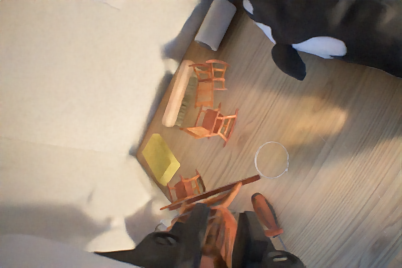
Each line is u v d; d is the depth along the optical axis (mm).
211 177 448
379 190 259
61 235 285
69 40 380
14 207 272
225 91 456
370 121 280
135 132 590
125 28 436
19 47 326
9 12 284
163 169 508
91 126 502
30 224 267
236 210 401
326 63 331
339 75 316
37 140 432
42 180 355
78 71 422
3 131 373
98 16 390
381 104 271
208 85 469
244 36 444
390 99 263
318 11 264
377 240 248
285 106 370
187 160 496
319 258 295
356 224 271
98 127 515
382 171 260
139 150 618
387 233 241
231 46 462
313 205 317
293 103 361
